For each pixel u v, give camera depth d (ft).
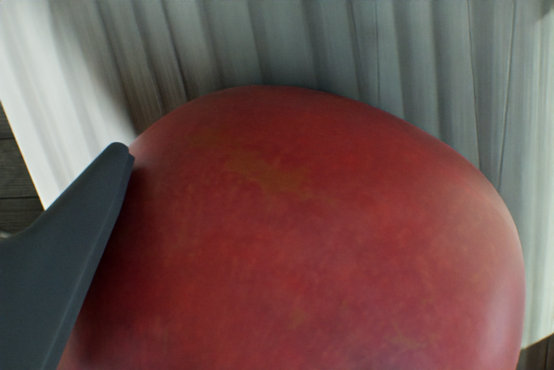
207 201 0.312
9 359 0.196
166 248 0.306
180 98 0.438
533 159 0.444
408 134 0.358
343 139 0.336
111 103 0.444
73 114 0.450
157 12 0.406
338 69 0.419
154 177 0.324
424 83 0.420
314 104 0.356
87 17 0.411
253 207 0.311
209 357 0.290
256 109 0.346
